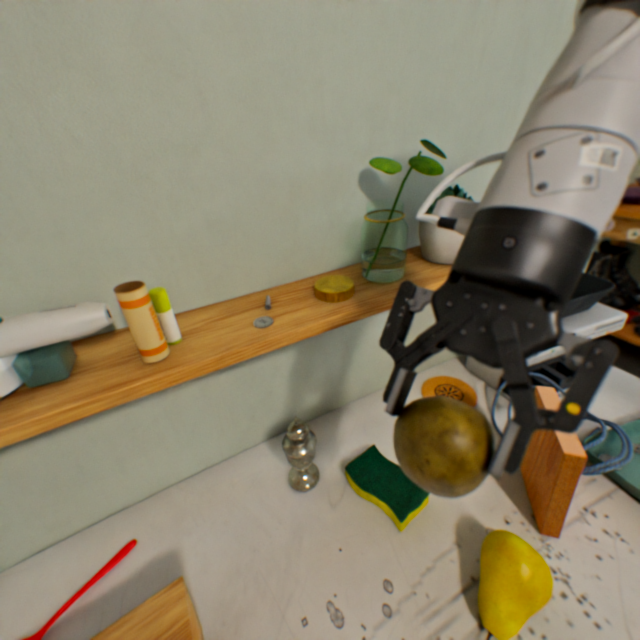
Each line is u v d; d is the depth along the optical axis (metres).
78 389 0.371
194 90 0.397
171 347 0.419
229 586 0.485
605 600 0.462
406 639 0.435
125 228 0.421
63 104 0.361
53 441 0.491
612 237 1.886
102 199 0.401
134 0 0.356
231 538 0.530
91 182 0.392
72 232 0.402
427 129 0.543
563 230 0.234
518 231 0.239
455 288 0.279
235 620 0.458
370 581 0.477
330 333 0.626
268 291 0.521
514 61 0.563
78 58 0.354
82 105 0.367
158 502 0.585
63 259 0.409
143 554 0.527
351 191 0.528
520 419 0.245
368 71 0.470
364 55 0.461
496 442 0.632
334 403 0.707
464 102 0.553
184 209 0.438
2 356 0.354
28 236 0.390
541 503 0.506
